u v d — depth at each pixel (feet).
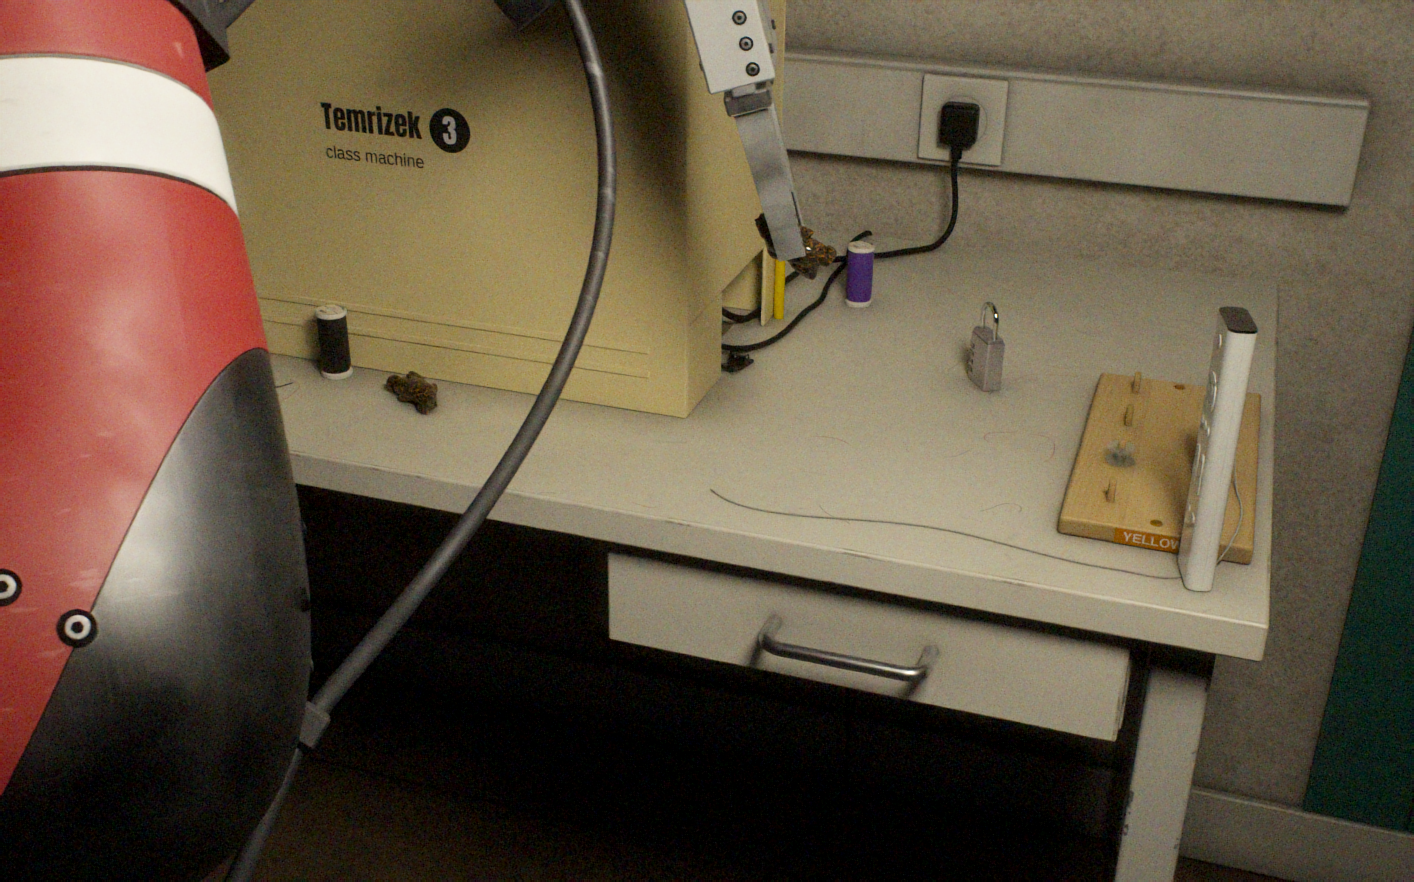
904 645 3.422
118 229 1.258
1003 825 6.194
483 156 3.772
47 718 1.108
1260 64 4.776
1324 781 5.705
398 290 4.019
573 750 6.600
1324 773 5.691
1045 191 5.161
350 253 4.020
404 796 6.314
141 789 1.155
